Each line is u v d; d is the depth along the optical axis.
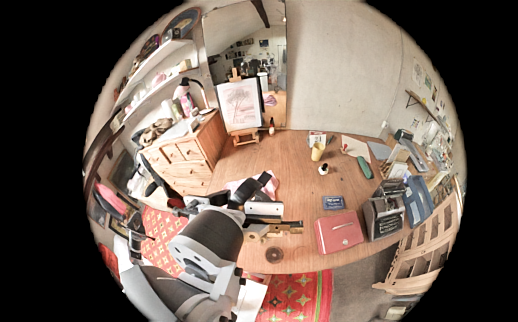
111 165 0.564
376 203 0.424
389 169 0.580
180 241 0.053
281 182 0.644
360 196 0.559
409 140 0.714
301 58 0.517
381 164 0.643
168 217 1.186
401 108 0.591
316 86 0.671
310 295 0.694
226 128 0.770
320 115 0.856
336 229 0.405
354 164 0.707
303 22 0.286
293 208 0.550
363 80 0.546
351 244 0.356
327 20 0.231
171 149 0.603
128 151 0.991
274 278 0.843
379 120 0.783
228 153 0.809
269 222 0.120
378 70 0.424
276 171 0.692
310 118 0.886
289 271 0.373
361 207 0.519
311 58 0.508
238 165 0.732
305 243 0.445
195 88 0.634
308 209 0.542
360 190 0.583
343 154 0.768
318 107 0.803
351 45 0.349
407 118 0.640
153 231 1.004
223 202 0.181
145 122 0.727
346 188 0.599
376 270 0.693
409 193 0.488
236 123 0.763
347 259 0.371
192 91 0.647
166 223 1.125
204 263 0.054
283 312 0.585
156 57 0.204
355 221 0.414
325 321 0.431
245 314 0.350
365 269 0.751
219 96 0.610
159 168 0.747
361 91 0.624
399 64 0.258
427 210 0.290
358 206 0.525
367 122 0.833
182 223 1.160
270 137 0.901
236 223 0.101
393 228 0.369
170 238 1.004
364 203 0.491
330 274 0.812
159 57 0.236
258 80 0.594
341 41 0.349
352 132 0.947
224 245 0.072
